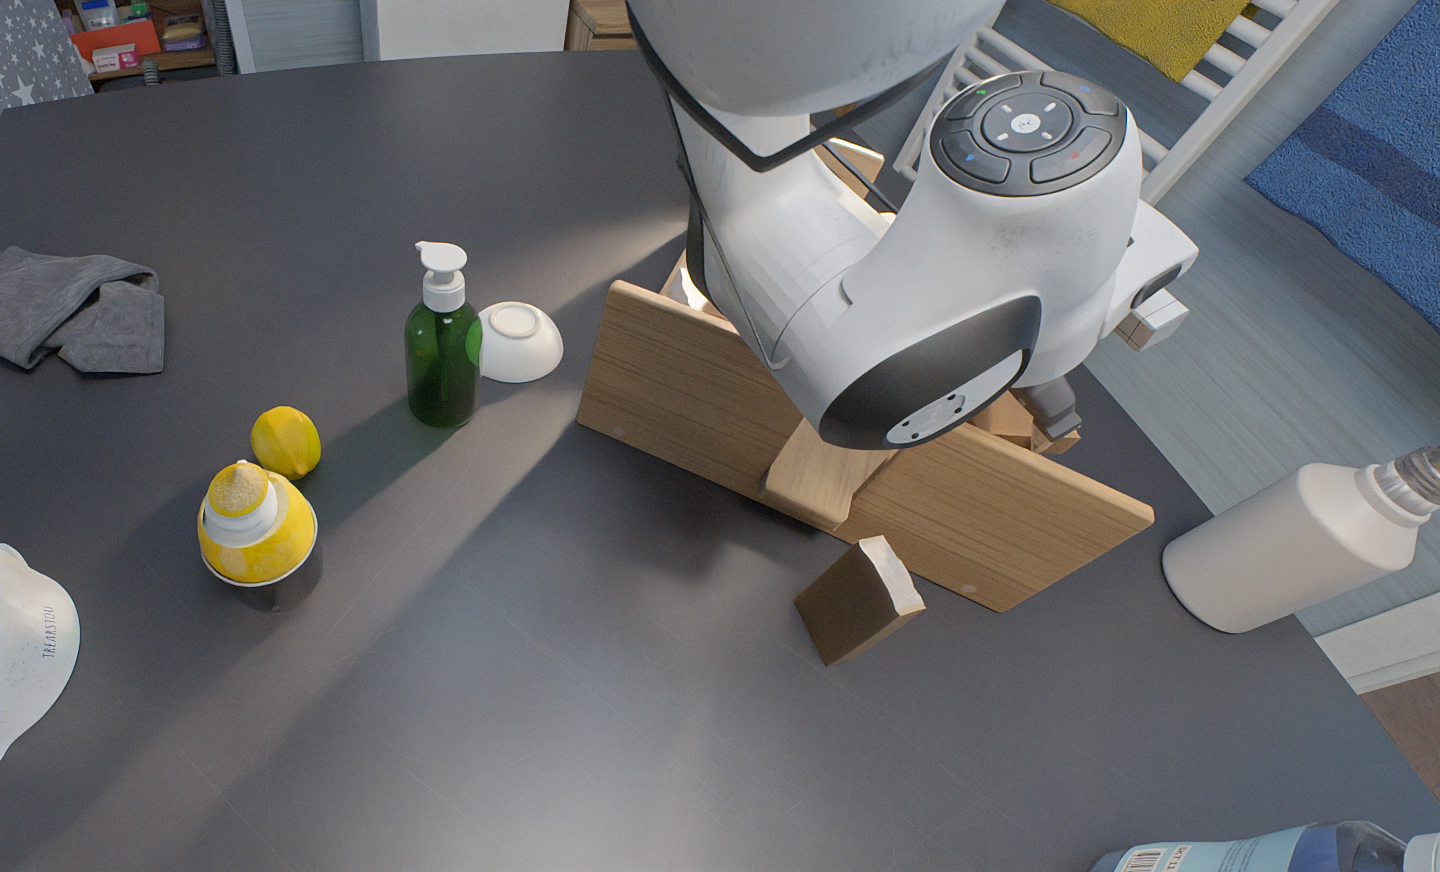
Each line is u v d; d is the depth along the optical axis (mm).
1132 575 518
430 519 518
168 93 893
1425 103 527
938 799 415
